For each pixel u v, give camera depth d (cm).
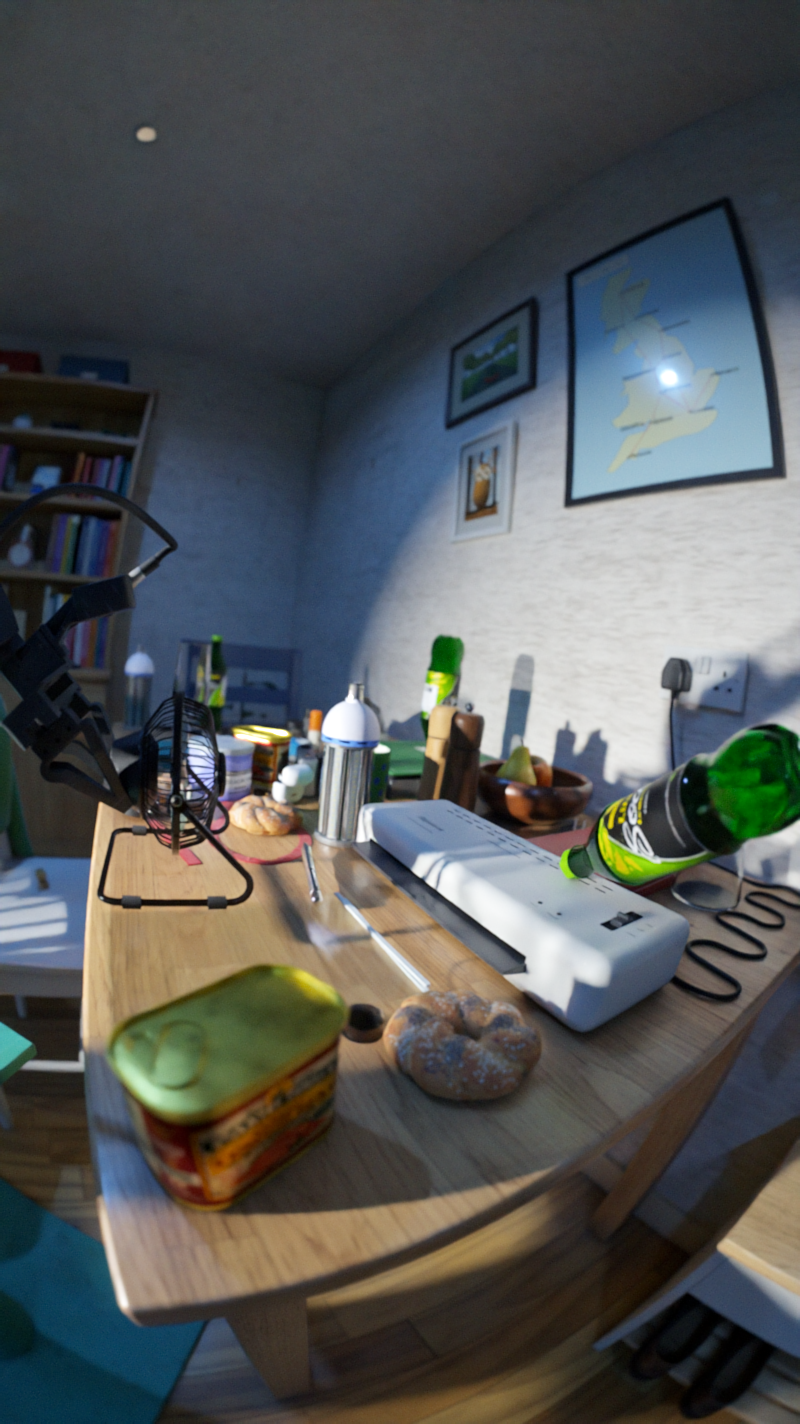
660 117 49.3
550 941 30.1
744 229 48.8
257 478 218.1
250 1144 13.8
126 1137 15.1
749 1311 15.2
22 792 151.3
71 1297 24.0
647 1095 21.2
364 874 51.3
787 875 52.3
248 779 70.8
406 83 53.8
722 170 47.2
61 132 49.8
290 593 235.2
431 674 86.5
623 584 80.7
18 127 41.2
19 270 102.9
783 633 55.9
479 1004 27.3
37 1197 40.7
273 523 225.7
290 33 36.8
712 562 65.7
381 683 154.7
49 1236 33.6
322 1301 37.9
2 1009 83.7
